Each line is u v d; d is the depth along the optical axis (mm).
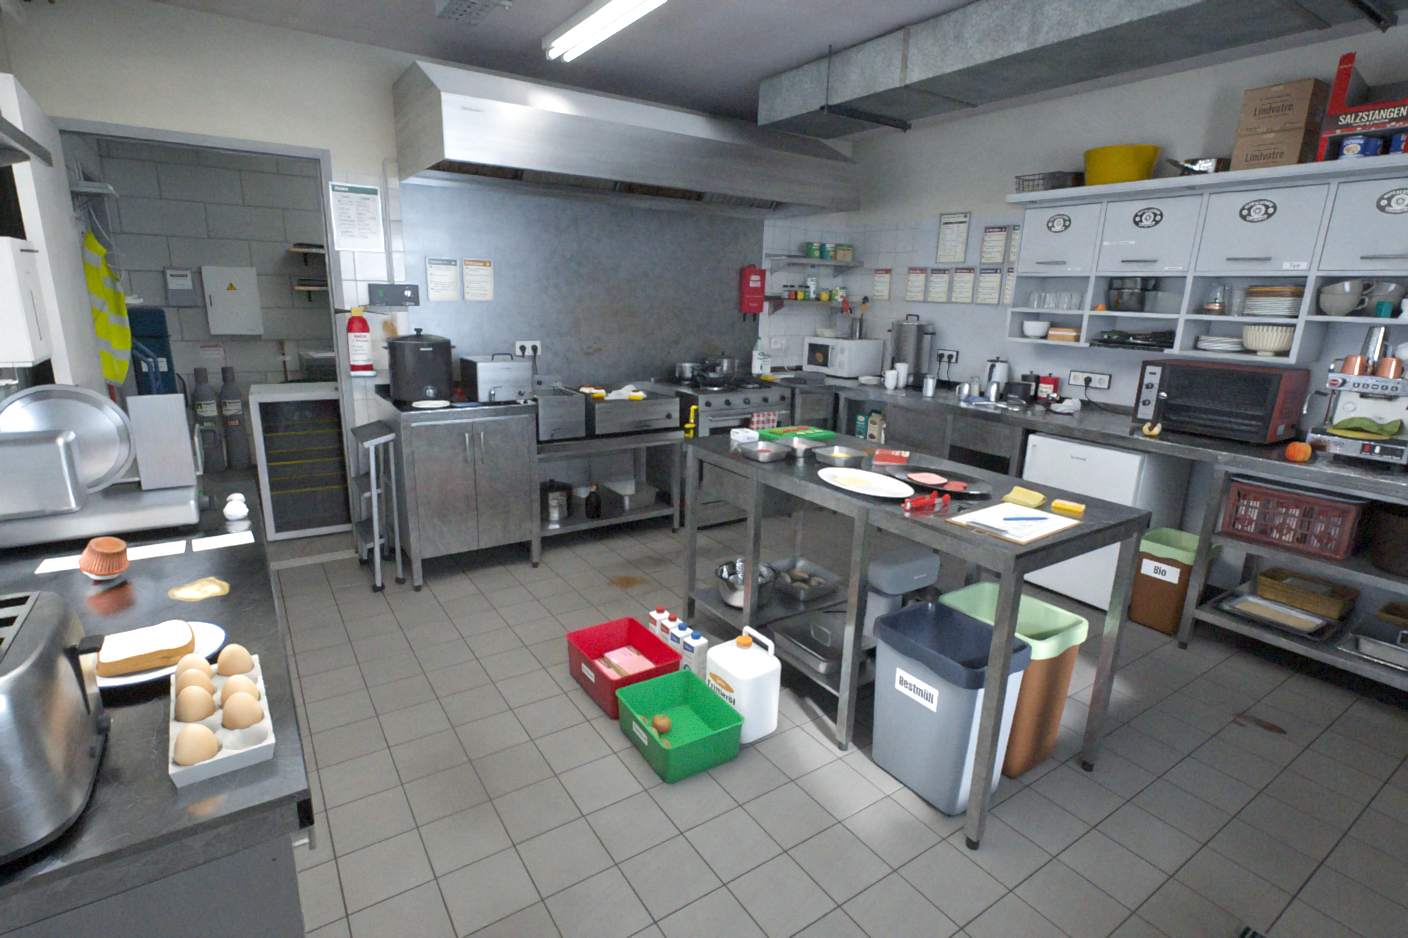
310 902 1692
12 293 1855
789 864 1847
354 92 3355
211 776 820
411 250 3647
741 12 2823
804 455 2606
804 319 5261
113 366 3373
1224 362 3375
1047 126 3950
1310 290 2849
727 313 4855
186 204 5041
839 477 2310
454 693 2576
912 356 4561
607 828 1952
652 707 2465
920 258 4763
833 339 4976
